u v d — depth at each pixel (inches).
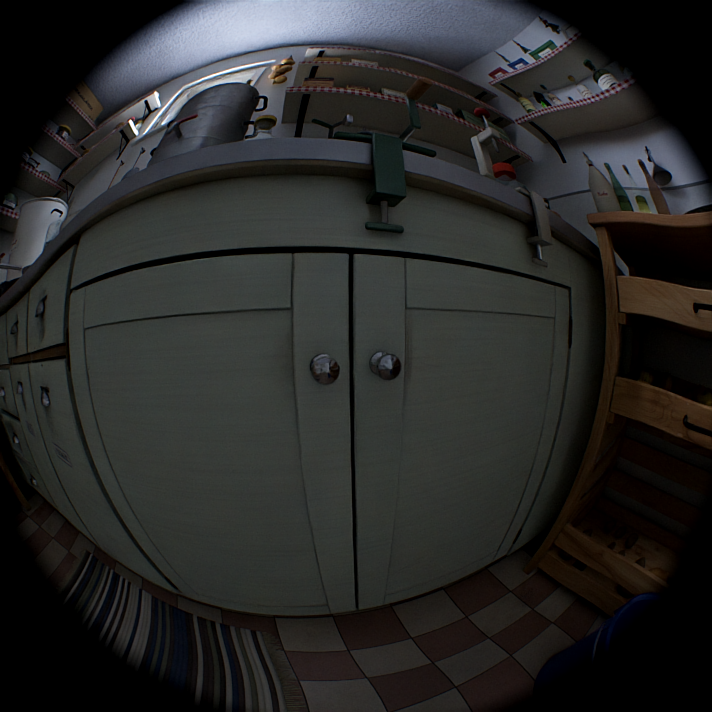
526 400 14.04
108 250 6.75
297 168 8.46
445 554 14.52
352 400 11.16
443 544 14.17
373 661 7.18
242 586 10.72
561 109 8.55
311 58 18.81
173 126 8.34
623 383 11.16
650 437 11.87
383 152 8.37
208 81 17.18
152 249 7.70
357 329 10.48
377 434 11.31
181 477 9.27
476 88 24.68
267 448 10.26
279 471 10.52
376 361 10.70
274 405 10.14
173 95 13.52
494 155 30.62
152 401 8.63
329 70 19.31
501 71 12.41
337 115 24.86
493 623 9.44
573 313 14.60
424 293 11.07
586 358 15.94
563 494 18.98
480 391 12.77
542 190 29.04
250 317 9.48
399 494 12.33
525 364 13.58
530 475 15.51
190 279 8.47
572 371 15.29
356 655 8.43
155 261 8.06
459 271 11.41
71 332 6.30
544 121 15.91
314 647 9.41
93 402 7.40
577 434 17.23
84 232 5.51
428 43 15.37
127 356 8.04
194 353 9.02
